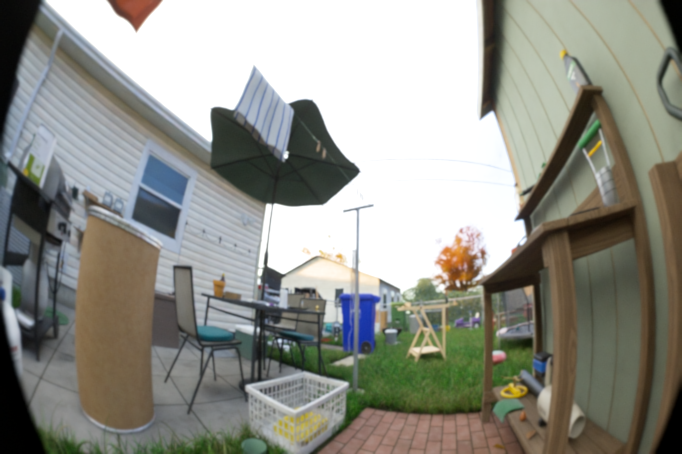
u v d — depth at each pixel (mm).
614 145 236
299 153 2355
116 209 1498
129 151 1773
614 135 232
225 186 3625
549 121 729
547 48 542
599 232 271
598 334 353
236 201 3863
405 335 6083
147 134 2065
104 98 1203
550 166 676
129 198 1799
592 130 308
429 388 1611
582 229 309
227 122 1743
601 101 267
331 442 990
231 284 3531
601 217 247
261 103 923
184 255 2684
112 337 420
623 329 198
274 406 880
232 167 2413
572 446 197
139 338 589
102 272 436
